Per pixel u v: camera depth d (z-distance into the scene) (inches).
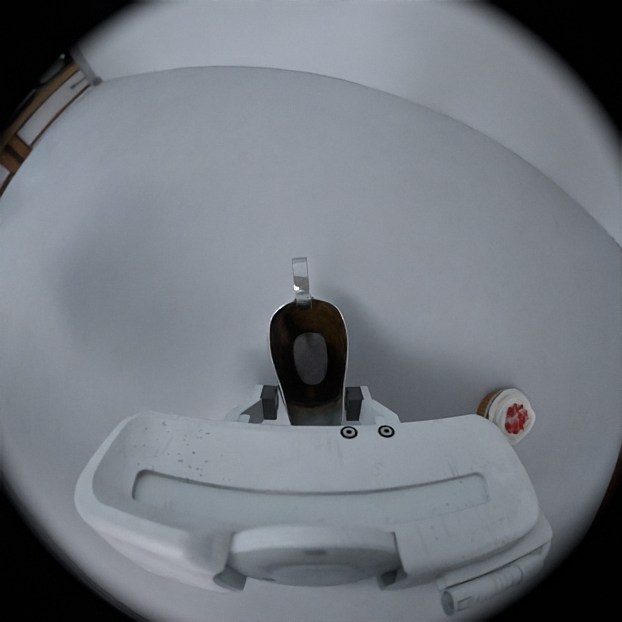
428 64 11.18
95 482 2.28
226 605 7.15
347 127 13.69
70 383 10.05
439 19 7.54
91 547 7.44
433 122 14.10
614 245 12.10
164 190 12.72
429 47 9.88
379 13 8.77
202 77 16.27
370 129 13.67
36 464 8.57
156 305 11.05
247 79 15.66
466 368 10.22
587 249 11.84
